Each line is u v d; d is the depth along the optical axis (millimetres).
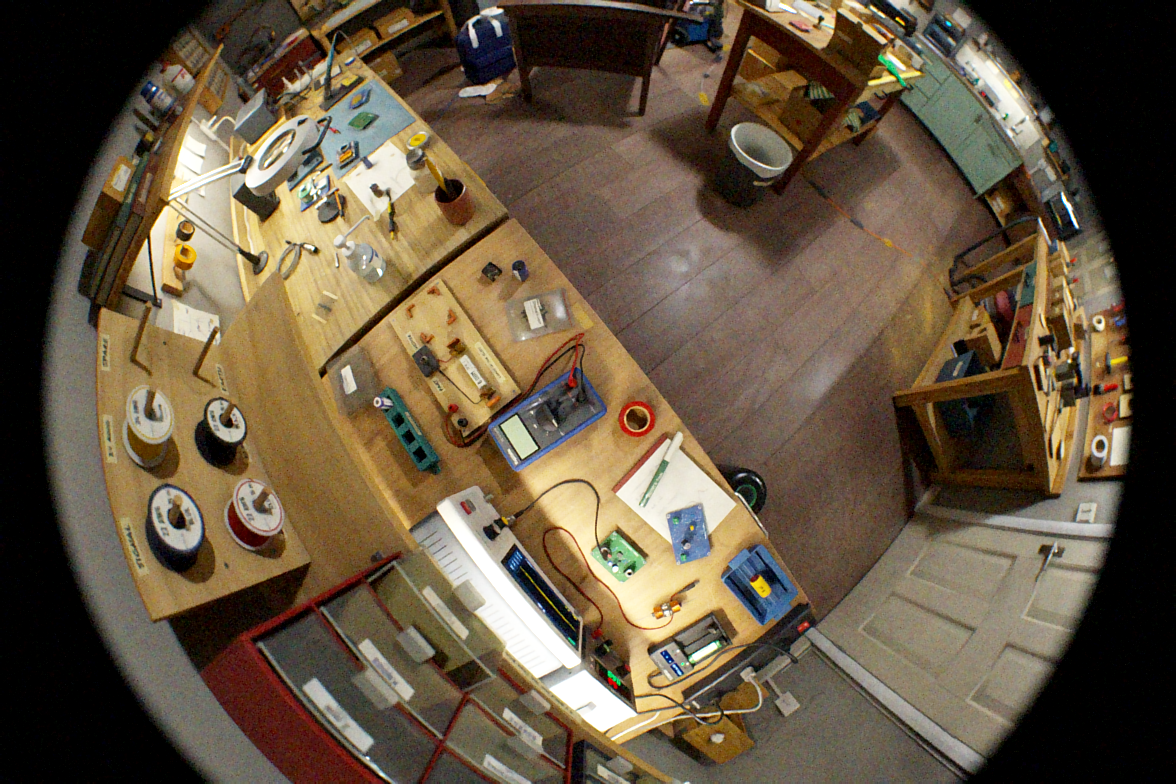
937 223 1532
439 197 624
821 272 1486
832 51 696
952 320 1325
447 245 671
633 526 611
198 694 101
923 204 1547
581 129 1583
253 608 280
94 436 116
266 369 343
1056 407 516
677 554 594
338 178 701
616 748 295
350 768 92
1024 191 947
